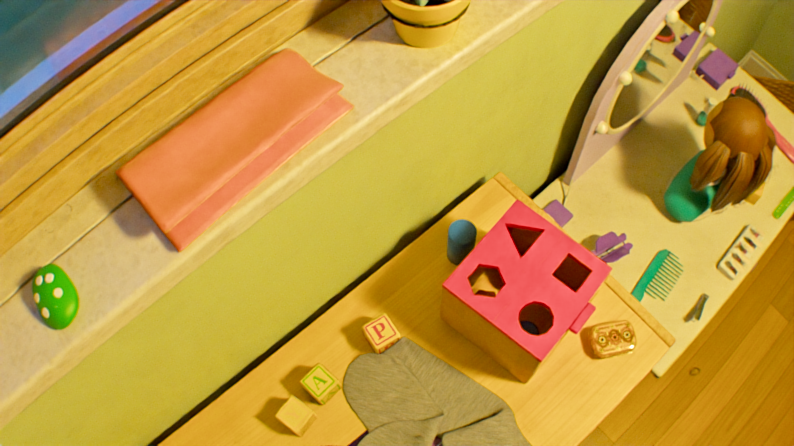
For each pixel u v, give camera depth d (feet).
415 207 2.797
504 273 2.387
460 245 2.629
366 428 2.540
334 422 2.560
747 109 2.965
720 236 3.630
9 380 1.293
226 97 1.509
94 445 2.264
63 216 1.469
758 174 3.091
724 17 4.413
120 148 1.510
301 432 2.488
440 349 2.672
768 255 5.693
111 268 1.404
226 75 1.602
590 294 2.335
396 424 2.530
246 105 1.494
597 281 2.355
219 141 1.458
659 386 5.243
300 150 1.507
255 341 2.638
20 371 1.302
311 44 1.649
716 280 3.513
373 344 2.578
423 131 2.331
